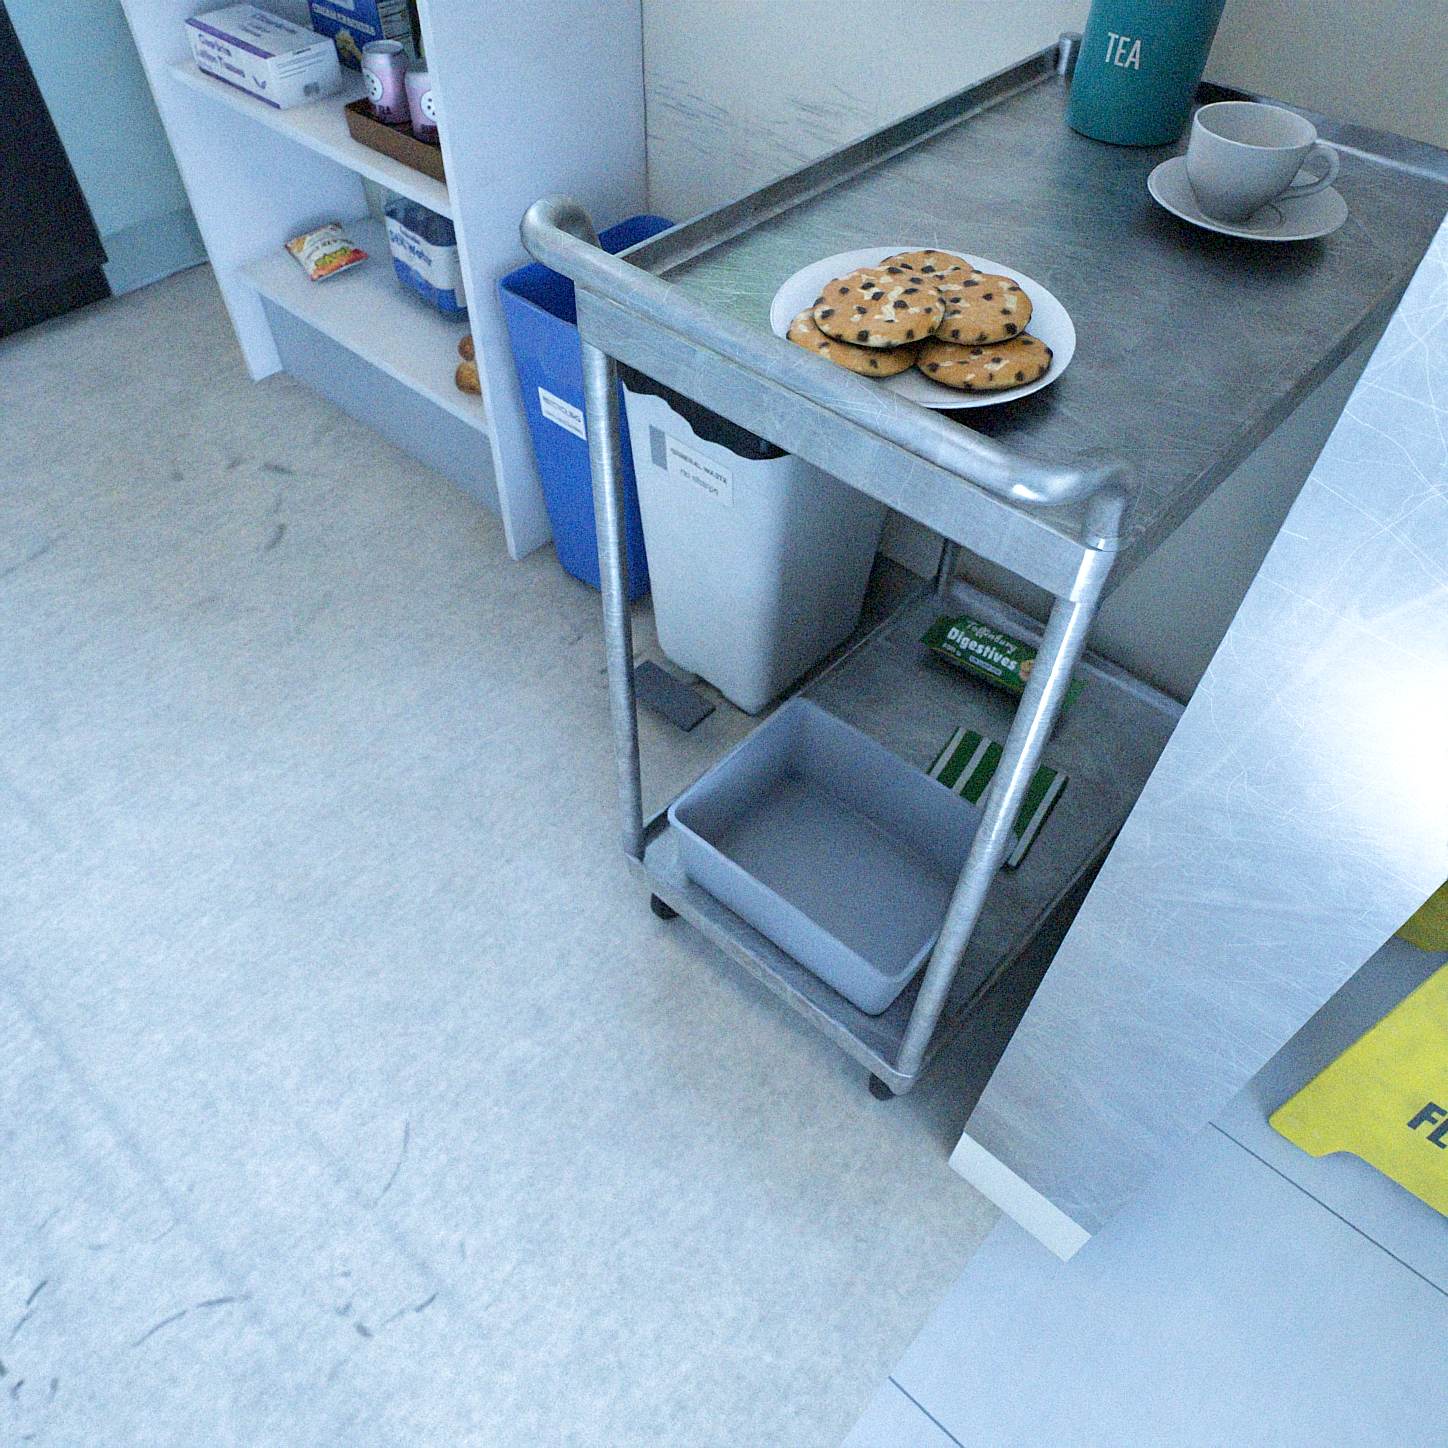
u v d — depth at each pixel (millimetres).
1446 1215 1129
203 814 1479
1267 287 788
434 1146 1199
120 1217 1145
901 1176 1188
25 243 2099
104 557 1809
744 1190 1175
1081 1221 1054
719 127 1447
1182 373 712
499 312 1511
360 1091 1237
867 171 900
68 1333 1074
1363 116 960
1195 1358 1079
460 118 1307
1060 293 776
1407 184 905
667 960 1351
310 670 1654
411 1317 1090
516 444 1674
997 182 891
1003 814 742
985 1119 1070
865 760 1251
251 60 1602
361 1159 1188
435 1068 1256
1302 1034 1303
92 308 2317
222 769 1529
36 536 1840
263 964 1337
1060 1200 1059
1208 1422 1044
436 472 1974
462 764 1543
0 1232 1133
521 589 1779
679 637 1586
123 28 2042
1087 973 819
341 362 1983
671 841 1284
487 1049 1272
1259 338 742
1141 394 695
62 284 2264
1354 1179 1195
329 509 1901
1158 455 653
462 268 1445
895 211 854
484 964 1342
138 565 1798
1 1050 1260
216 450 2004
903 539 1651
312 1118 1216
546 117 1398
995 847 772
